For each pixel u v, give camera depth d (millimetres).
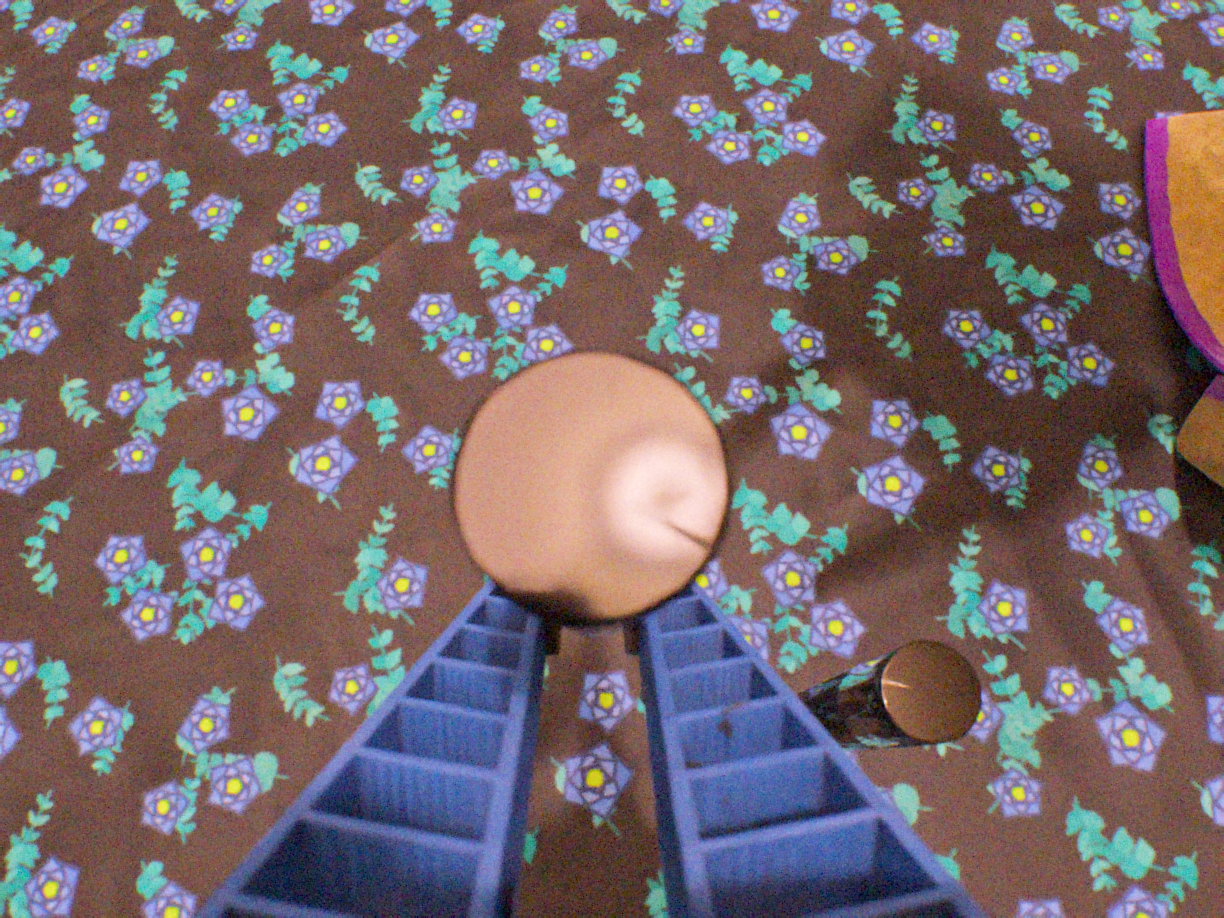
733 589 260
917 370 285
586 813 239
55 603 263
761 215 308
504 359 289
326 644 257
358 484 275
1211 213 300
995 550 262
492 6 347
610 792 240
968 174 312
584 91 330
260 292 301
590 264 302
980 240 302
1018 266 298
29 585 265
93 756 246
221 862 236
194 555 267
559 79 332
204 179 319
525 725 84
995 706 246
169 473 278
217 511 272
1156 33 336
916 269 298
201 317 298
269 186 317
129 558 268
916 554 263
